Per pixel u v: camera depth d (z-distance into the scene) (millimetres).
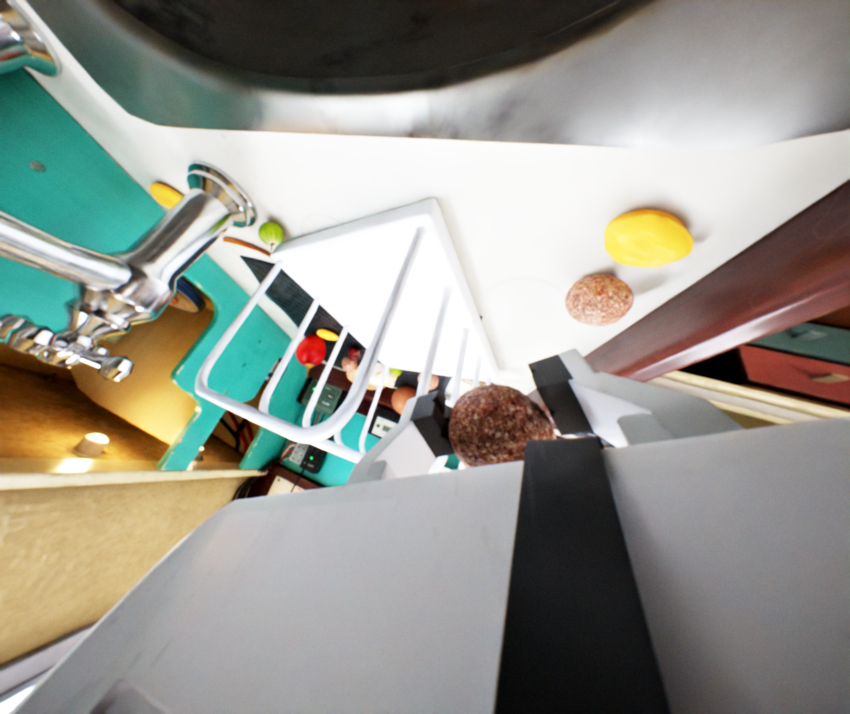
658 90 88
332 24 164
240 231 266
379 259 193
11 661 260
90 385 467
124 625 60
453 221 163
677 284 145
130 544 359
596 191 121
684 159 101
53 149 204
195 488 453
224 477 516
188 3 150
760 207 105
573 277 166
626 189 116
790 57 74
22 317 148
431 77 109
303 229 225
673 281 144
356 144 143
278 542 58
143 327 524
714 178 102
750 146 92
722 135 91
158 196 248
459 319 223
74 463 284
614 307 141
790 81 77
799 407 303
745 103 84
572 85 94
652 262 130
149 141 201
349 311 286
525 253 164
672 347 146
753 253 115
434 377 392
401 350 330
